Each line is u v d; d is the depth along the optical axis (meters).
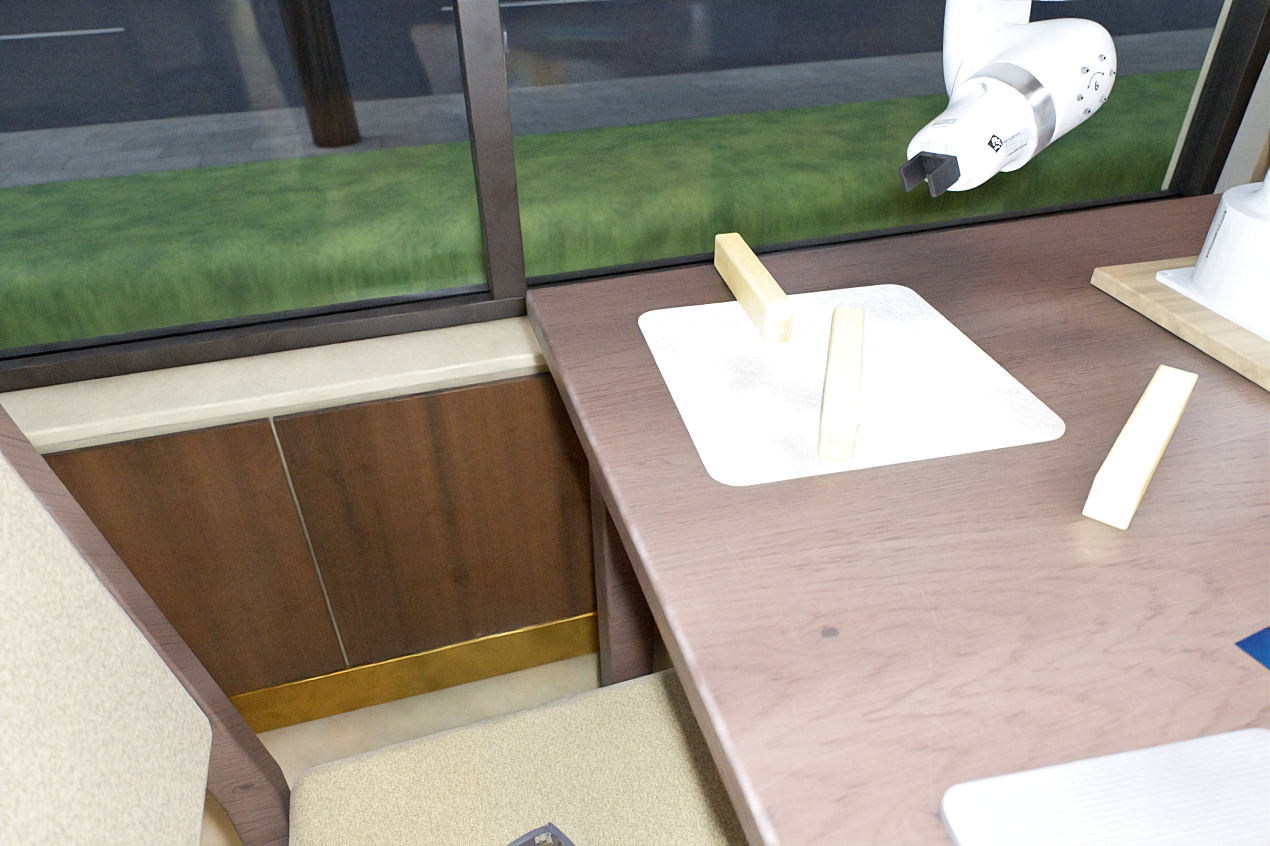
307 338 1.042
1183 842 0.314
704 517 0.481
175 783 0.504
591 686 1.297
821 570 0.443
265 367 1.007
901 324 0.668
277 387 0.967
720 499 0.494
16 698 0.386
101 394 0.964
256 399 0.952
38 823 0.374
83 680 0.444
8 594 0.405
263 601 1.115
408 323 1.069
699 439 0.542
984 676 0.384
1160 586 0.428
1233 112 1.257
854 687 0.380
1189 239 0.804
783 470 0.512
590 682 1.304
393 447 1.044
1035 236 0.819
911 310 0.688
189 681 0.572
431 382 1.003
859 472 0.513
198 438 0.966
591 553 1.235
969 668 0.388
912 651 0.397
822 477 0.509
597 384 0.606
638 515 0.484
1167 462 0.514
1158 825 0.319
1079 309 0.687
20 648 0.401
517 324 1.086
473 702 1.277
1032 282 0.732
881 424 0.551
